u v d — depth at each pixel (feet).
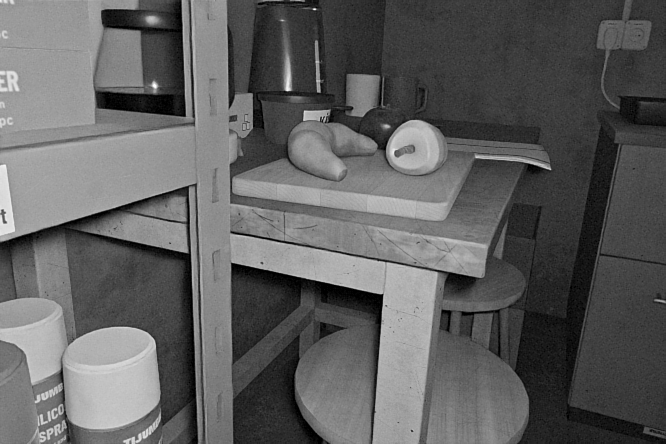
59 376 1.396
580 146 5.787
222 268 1.277
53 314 1.373
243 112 2.710
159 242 1.787
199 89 1.093
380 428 1.616
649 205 3.707
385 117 2.123
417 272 1.439
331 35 4.945
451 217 1.462
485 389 2.257
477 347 2.594
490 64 5.936
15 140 0.808
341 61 5.257
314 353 2.473
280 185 1.530
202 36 1.076
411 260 1.330
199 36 1.067
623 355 4.029
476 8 5.848
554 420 4.453
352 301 5.504
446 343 2.618
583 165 5.823
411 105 3.763
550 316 6.345
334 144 1.875
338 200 1.481
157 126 1.037
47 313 1.372
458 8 5.920
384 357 1.547
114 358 1.184
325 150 1.607
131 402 1.196
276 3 3.031
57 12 0.935
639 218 3.752
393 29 6.256
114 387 1.165
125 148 0.939
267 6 2.936
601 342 4.069
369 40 5.900
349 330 2.701
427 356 1.494
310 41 3.050
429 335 1.475
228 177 1.241
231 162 2.031
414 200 1.417
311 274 1.581
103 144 0.892
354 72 5.626
